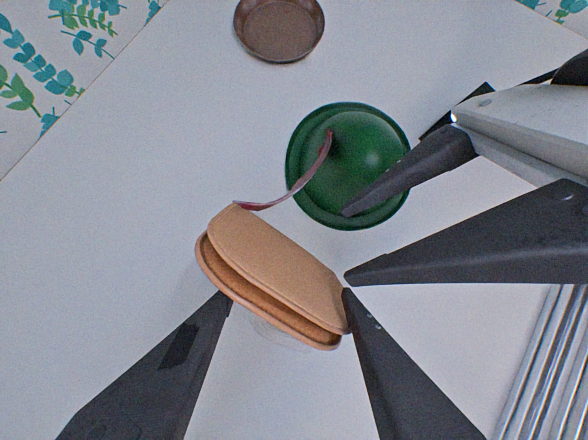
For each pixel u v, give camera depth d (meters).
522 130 0.100
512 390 0.366
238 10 0.445
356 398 0.358
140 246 0.383
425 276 0.096
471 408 0.363
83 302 0.364
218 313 0.117
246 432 0.344
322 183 0.345
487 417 0.362
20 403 0.337
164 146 0.414
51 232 0.380
